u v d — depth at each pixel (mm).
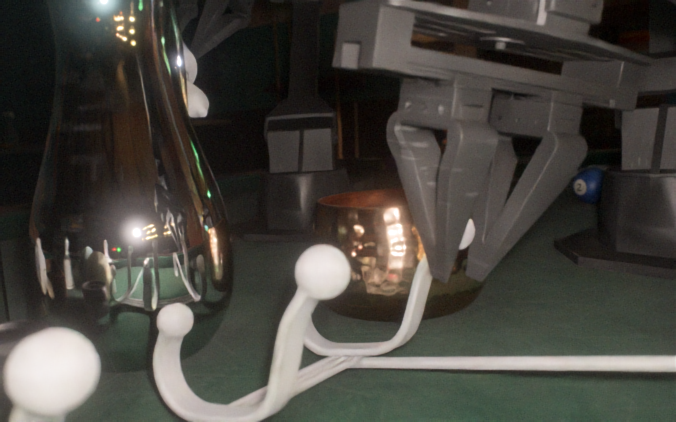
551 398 290
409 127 274
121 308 324
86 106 331
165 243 330
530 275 522
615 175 555
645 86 550
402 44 220
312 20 932
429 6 212
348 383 322
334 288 206
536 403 286
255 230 799
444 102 240
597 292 460
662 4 528
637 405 278
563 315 411
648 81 547
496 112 291
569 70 304
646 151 560
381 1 213
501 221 279
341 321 427
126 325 327
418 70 230
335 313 446
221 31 578
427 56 227
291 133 820
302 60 894
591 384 303
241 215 1030
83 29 331
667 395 286
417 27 255
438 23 237
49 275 329
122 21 334
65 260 322
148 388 331
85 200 322
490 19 219
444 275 273
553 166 262
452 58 232
